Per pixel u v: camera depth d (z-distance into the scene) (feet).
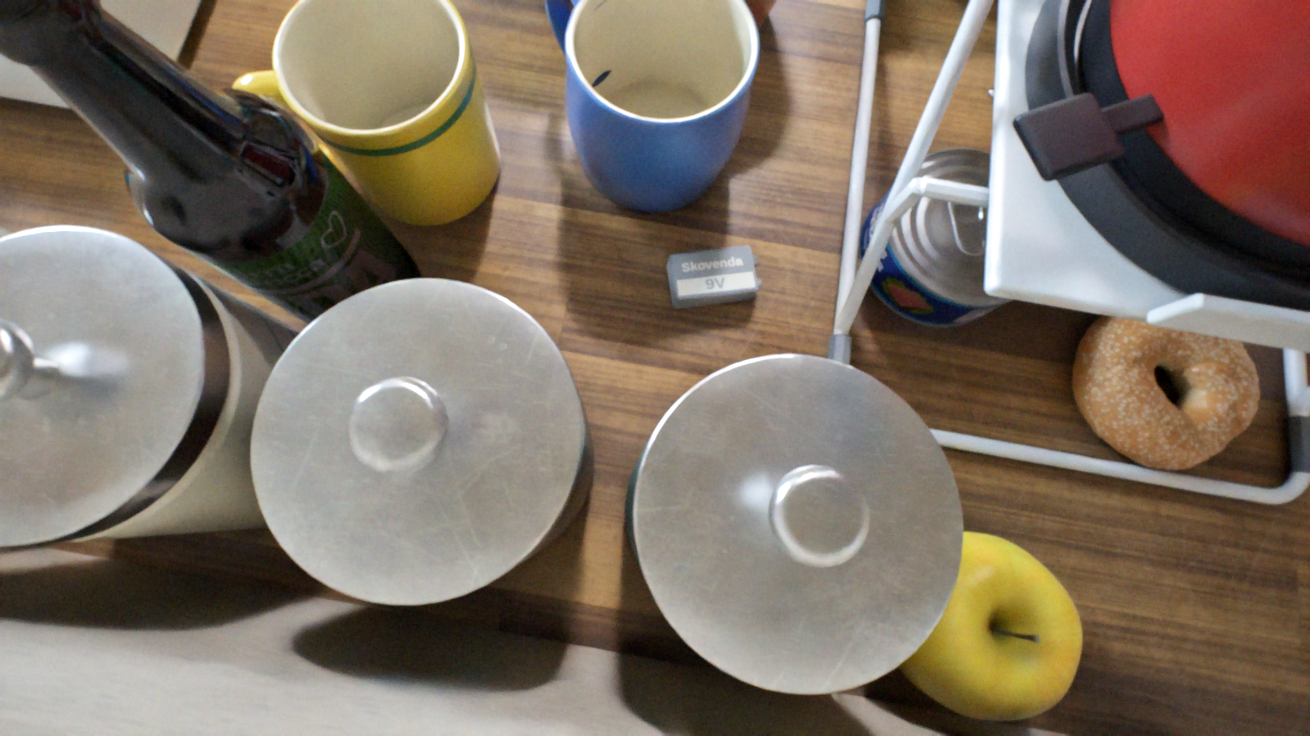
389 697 0.642
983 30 1.301
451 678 0.737
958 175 1.087
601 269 1.161
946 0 1.316
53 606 0.738
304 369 0.656
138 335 0.659
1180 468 1.065
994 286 0.810
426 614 1.019
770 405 0.661
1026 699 0.814
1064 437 1.114
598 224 1.181
